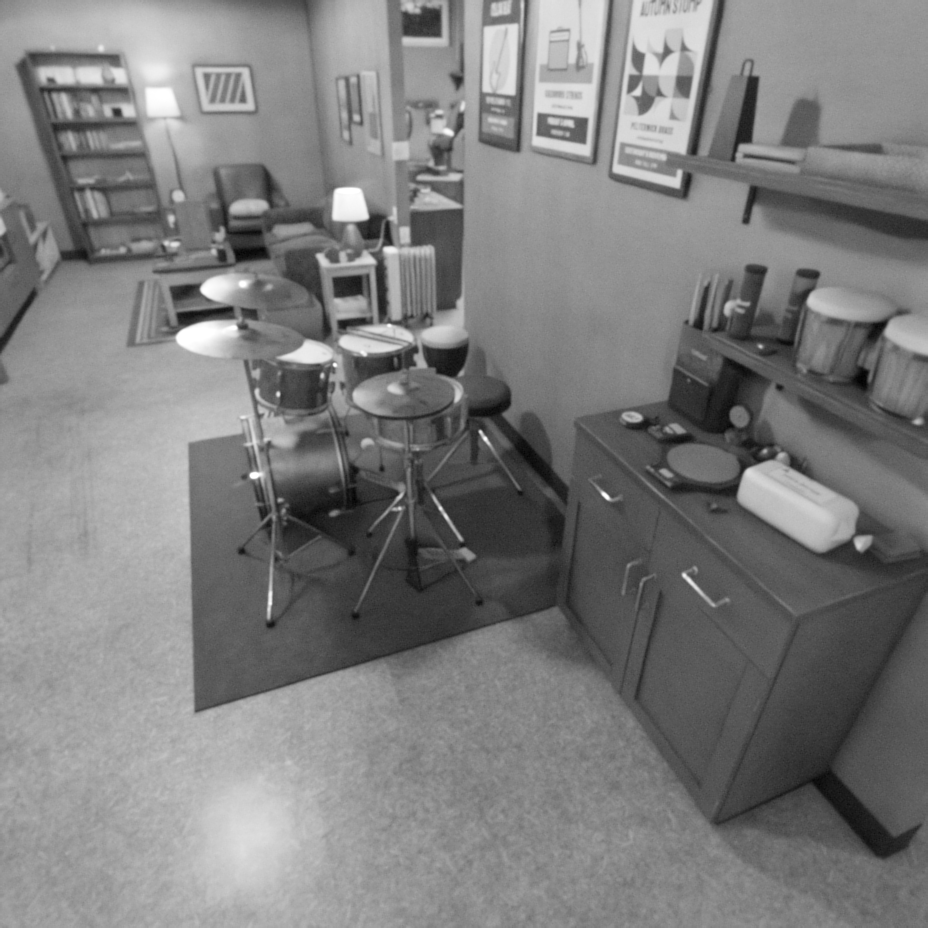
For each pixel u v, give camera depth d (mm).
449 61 6961
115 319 5059
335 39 5418
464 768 1832
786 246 1540
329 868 1601
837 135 1364
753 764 1513
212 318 5080
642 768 1836
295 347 1956
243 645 2208
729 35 1578
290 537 2718
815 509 1308
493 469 3190
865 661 1444
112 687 2062
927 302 1255
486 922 1502
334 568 2551
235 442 3402
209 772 1816
